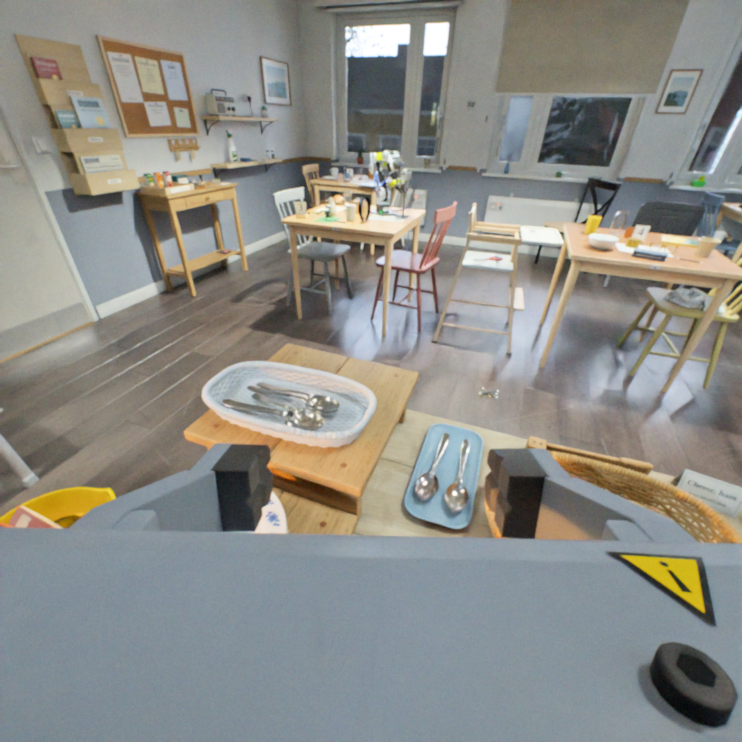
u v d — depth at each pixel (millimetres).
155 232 3064
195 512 87
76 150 2368
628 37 3396
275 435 575
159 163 3044
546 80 3739
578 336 2838
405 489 637
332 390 669
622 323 3051
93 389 2129
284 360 763
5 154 2136
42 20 2166
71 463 1675
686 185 3907
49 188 2380
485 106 4050
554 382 2315
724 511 612
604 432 1945
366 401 634
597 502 77
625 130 3871
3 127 2103
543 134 4126
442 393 2188
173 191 2856
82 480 1599
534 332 2873
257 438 575
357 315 3038
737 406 2163
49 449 1741
